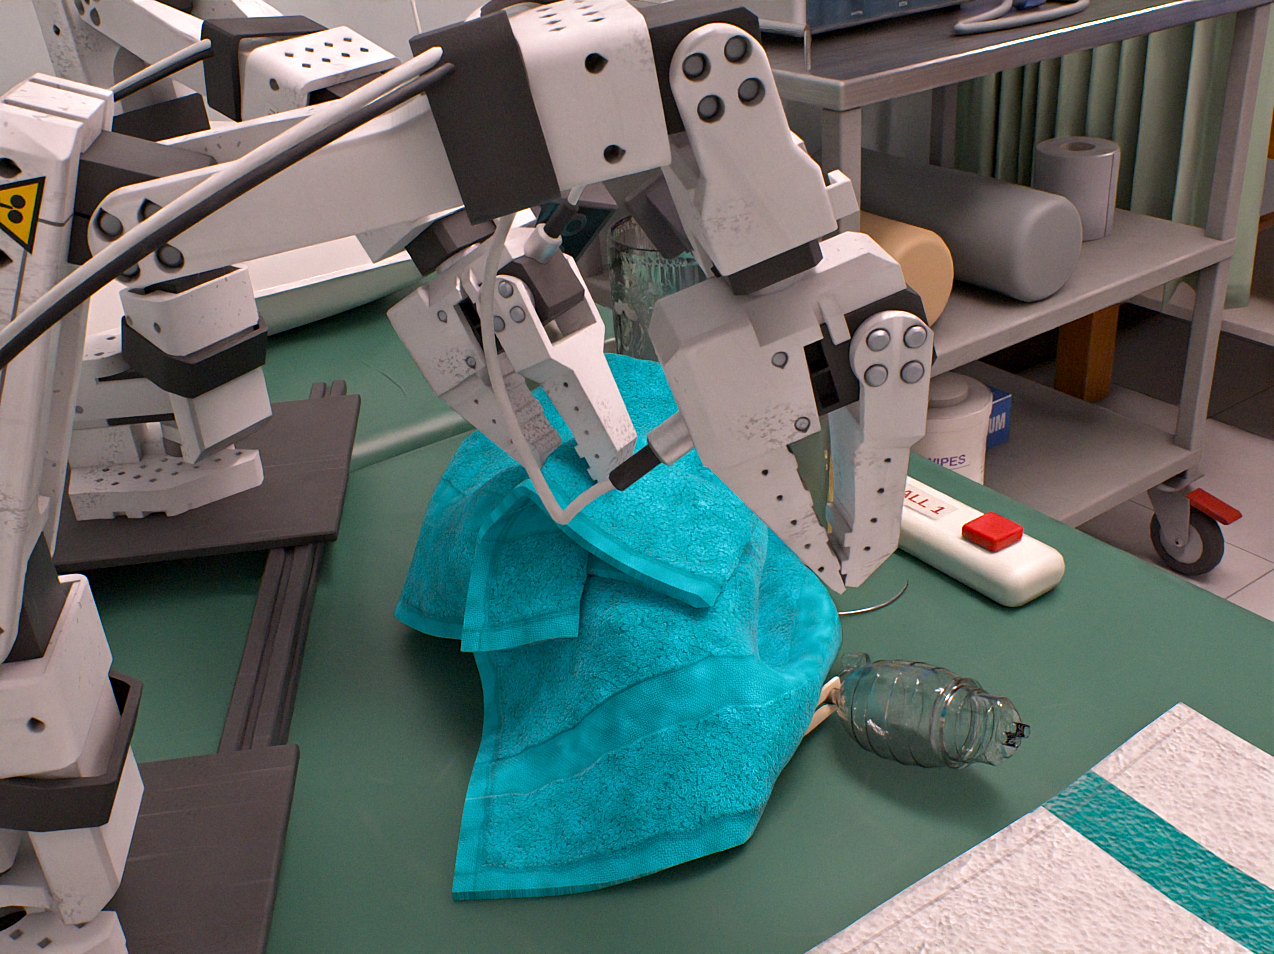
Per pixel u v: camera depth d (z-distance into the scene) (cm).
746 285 32.8
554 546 49.7
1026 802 46.1
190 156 31.2
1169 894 40.9
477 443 58.7
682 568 47.7
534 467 36.1
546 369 47.6
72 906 37.0
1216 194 145.5
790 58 114.9
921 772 47.9
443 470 72.2
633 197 38.7
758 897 43.2
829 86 106.3
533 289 47.0
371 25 136.3
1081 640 54.2
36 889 37.6
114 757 36.1
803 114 174.8
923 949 39.4
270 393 82.5
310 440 70.0
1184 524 161.9
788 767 48.7
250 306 62.2
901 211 140.4
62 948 37.7
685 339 32.9
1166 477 158.0
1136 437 163.6
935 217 136.8
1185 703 50.2
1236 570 165.8
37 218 27.8
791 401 33.9
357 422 72.8
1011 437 165.9
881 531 37.3
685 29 29.5
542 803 46.8
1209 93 165.1
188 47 48.4
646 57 28.3
